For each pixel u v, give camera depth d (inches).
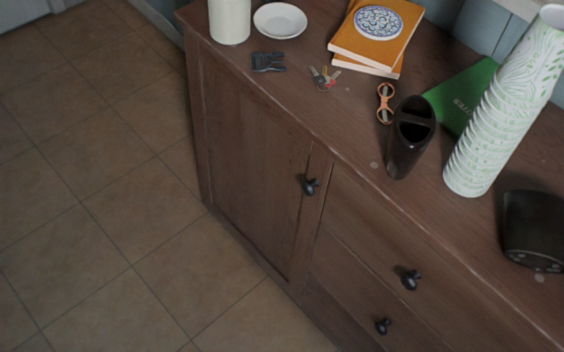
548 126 39.30
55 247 65.11
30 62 82.82
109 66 83.50
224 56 41.26
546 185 36.11
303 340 60.60
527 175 36.50
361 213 39.06
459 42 44.12
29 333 58.94
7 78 80.56
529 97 27.66
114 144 74.78
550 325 30.32
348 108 38.96
